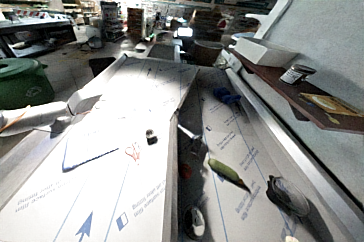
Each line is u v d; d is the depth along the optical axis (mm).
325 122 411
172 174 442
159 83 1095
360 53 521
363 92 491
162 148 652
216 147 689
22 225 393
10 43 2152
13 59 1335
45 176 503
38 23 2487
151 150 637
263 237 424
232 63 1419
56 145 604
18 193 453
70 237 383
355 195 459
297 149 582
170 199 396
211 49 2261
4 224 391
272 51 755
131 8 4906
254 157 663
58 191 469
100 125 732
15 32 2155
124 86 1023
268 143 702
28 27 2360
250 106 894
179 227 424
